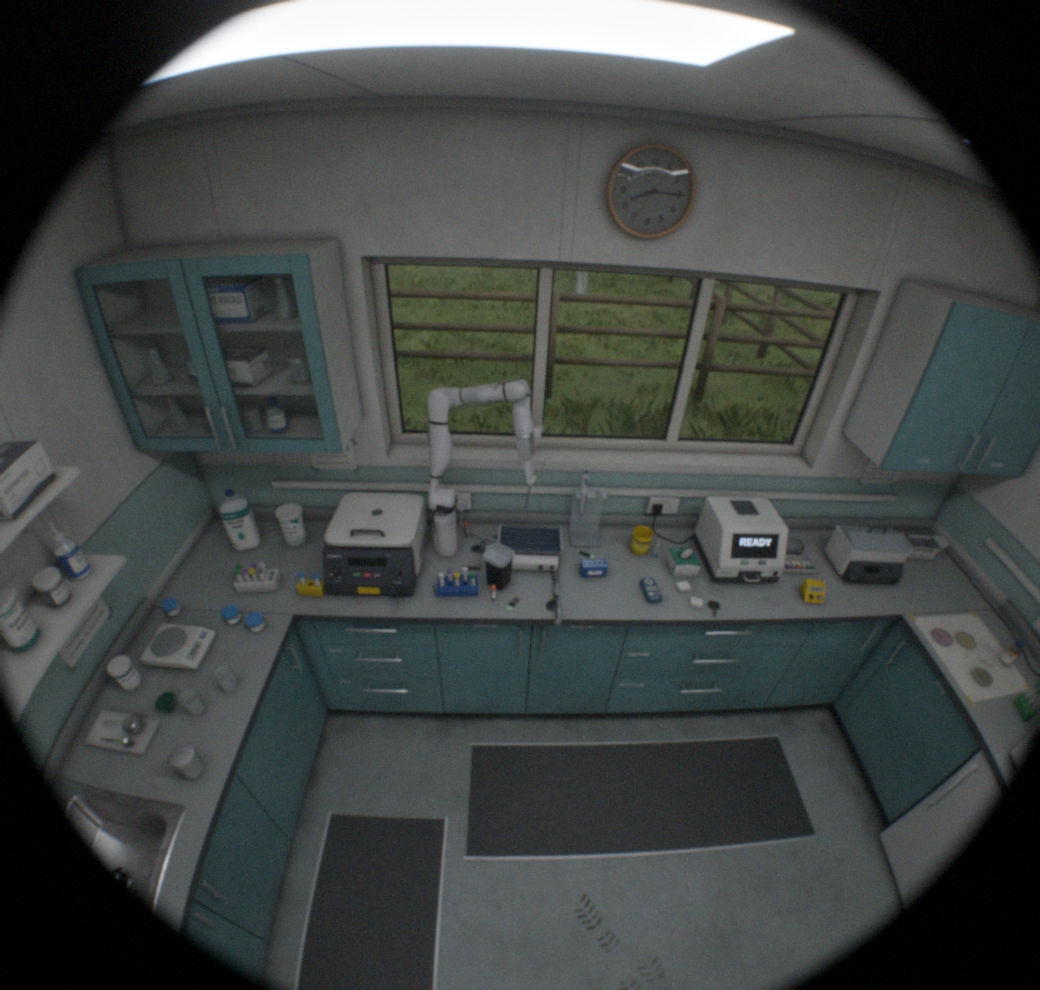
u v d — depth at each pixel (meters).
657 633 2.045
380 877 1.856
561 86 1.123
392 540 1.894
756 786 2.228
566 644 2.071
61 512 1.386
